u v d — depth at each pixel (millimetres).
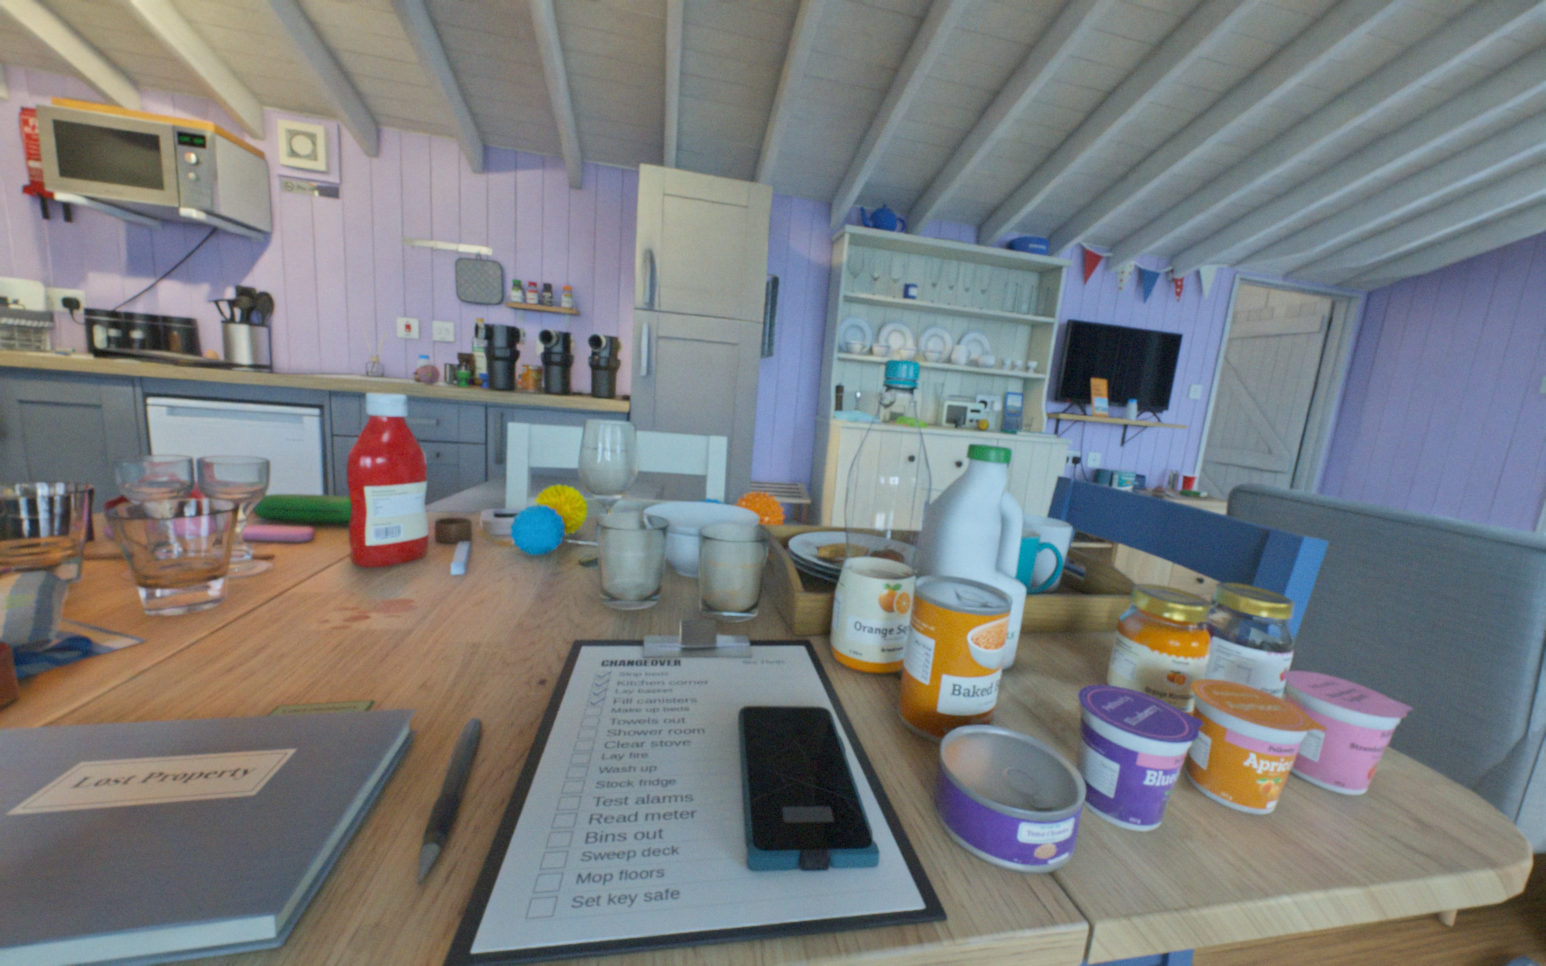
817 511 2934
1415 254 3192
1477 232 2951
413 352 2590
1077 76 2084
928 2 1819
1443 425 3272
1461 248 3008
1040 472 2873
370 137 2360
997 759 369
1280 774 386
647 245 2167
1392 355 3516
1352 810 409
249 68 2132
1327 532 1441
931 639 436
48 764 317
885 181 2692
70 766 317
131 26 1969
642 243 2162
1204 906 314
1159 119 2277
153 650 474
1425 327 3369
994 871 324
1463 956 1177
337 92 2115
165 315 2287
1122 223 2982
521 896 279
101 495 1958
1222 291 3421
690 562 738
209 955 242
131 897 247
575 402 2195
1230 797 397
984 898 306
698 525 841
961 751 375
